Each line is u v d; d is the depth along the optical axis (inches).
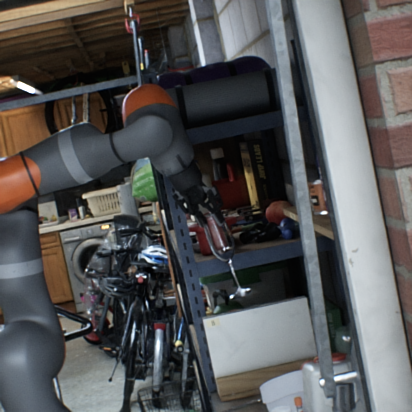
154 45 357.75
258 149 161.21
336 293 131.09
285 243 116.68
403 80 59.28
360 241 64.58
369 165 64.28
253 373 112.29
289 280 176.82
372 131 63.22
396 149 59.53
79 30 262.73
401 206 59.93
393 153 59.54
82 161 97.76
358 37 61.55
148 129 94.94
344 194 64.31
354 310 65.86
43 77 402.80
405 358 65.28
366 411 69.53
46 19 231.04
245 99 117.76
